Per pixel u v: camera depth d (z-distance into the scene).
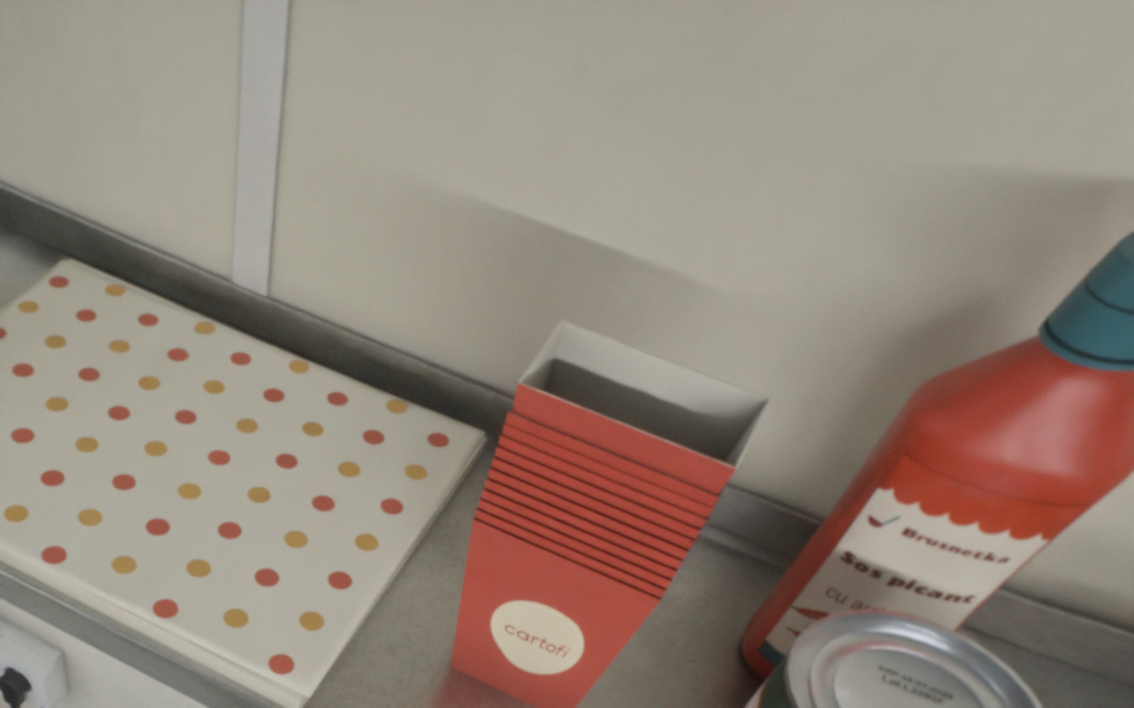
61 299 0.723
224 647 0.557
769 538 0.646
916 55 0.471
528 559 0.482
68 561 0.584
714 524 0.658
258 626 0.567
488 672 0.563
